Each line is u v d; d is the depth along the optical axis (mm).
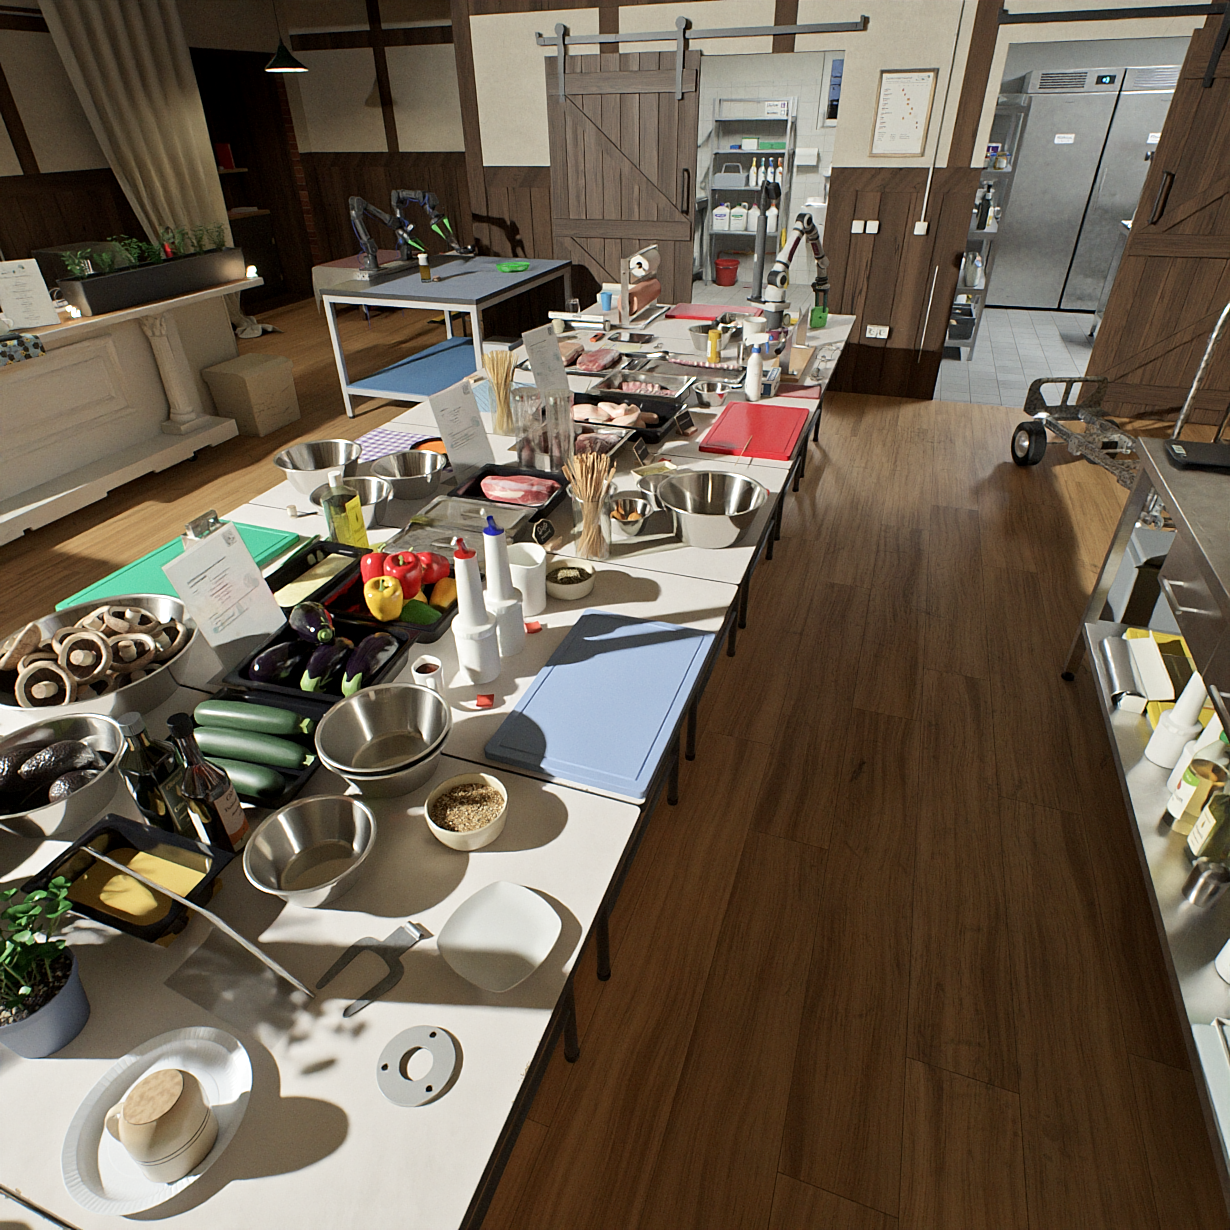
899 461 4559
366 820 1264
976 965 1892
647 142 5222
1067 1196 1490
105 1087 972
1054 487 4217
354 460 2488
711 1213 1477
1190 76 4140
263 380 4997
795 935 1968
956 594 3318
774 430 2878
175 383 4487
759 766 2474
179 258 4577
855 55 4630
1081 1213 1467
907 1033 1756
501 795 1343
